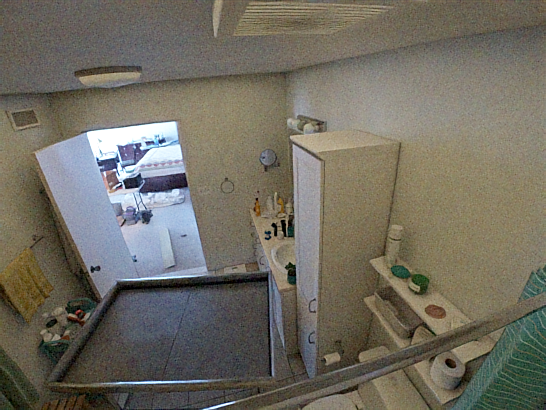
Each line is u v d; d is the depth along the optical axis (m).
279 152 3.072
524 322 0.542
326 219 1.263
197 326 1.724
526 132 0.664
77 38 0.517
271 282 1.976
